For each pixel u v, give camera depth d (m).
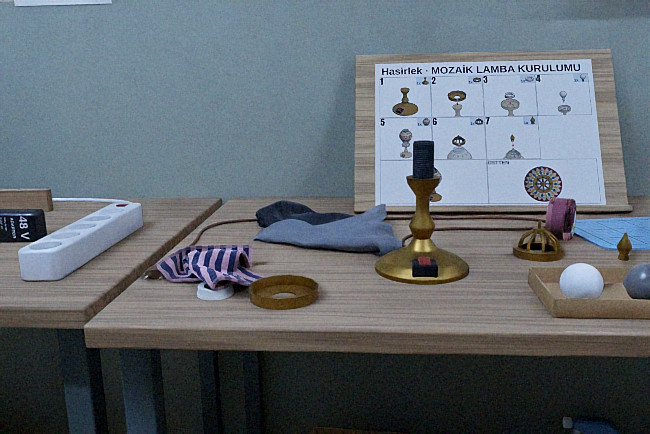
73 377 0.756
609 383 1.360
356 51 1.241
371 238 0.870
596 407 1.376
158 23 1.260
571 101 1.163
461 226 1.032
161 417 0.724
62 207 1.253
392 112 1.186
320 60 1.251
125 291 0.748
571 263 0.822
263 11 1.238
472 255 0.867
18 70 1.306
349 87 1.258
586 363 1.354
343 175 1.301
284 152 1.300
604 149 1.134
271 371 1.420
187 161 1.322
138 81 1.291
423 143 0.760
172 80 1.285
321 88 1.264
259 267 0.832
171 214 1.168
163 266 0.781
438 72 1.201
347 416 1.431
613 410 1.374
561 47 1.208
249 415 1.369
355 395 1.417
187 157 1.320
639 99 1.218
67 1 1.263
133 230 1.033
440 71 1.201
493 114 1.169
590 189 1.116
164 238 0.993
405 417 1.420
